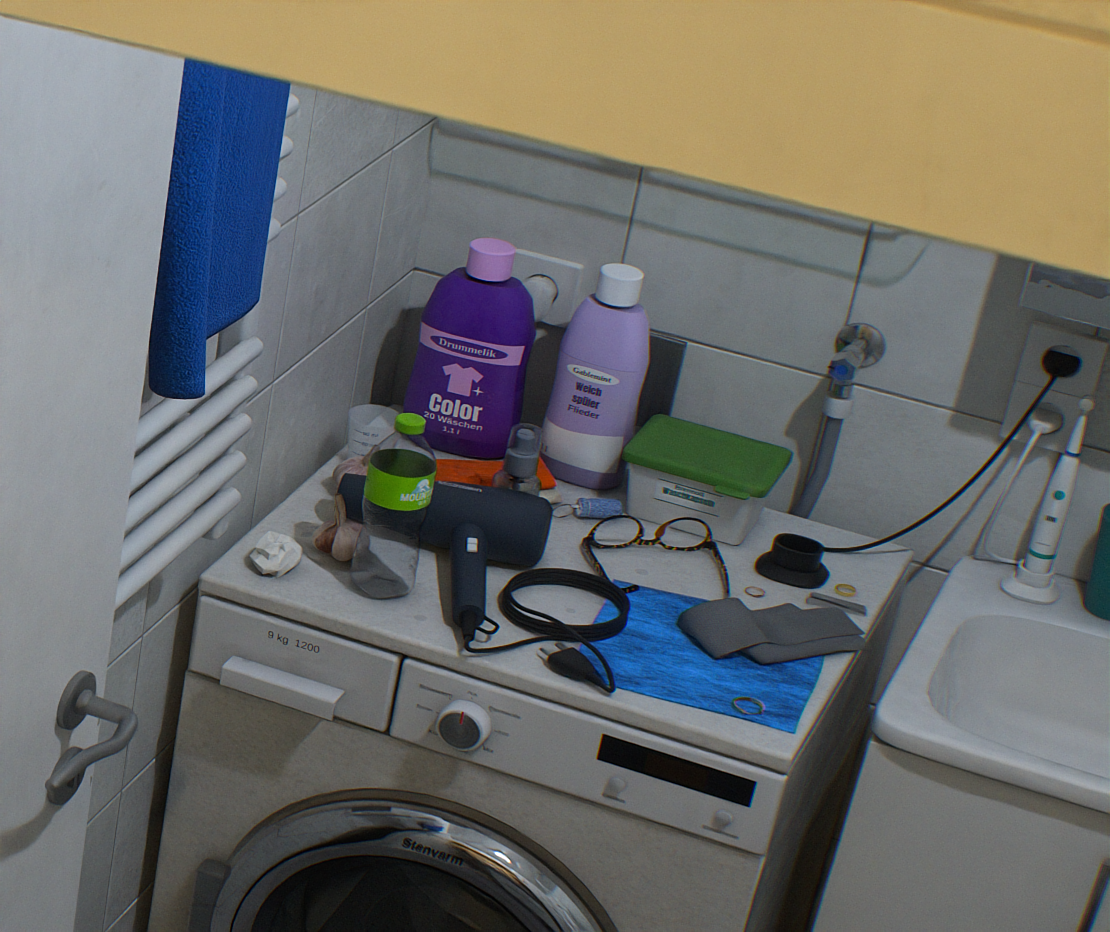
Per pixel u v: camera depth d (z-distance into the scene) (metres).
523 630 2.754
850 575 2.913
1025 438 2.926
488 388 3.047
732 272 3.020
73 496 2.095
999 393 2.932
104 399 2.086
